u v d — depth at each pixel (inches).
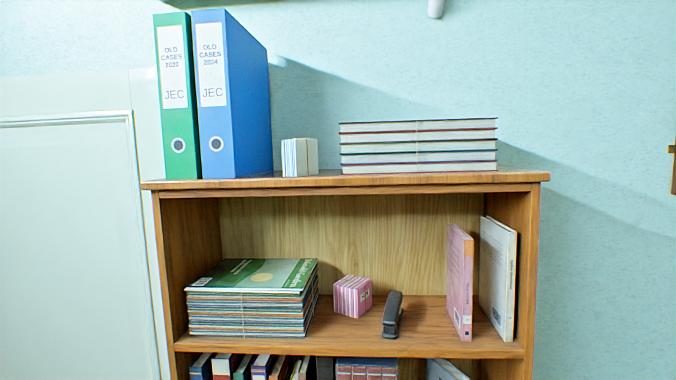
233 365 31.76
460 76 36.04
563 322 38.19
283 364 32.98
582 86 35.12
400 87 36.69
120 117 34.34
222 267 35.11
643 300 37.15
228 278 31.93
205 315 30.40
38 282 37.67
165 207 28.80
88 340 37.99
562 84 35.27
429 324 31.50
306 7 36.52
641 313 37.33
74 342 38.18
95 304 37.36
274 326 29.69
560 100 35.47
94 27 38.72
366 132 26.98
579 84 35.12
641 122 35.03
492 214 33.83
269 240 38.80
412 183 25.51
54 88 34.68
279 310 29.59
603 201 36.29
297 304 29.32
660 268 36.59
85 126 35.16
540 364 38.99
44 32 39.30
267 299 29.60
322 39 36.78
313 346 28.49
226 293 29.91
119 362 37.98
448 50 35.83
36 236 37.00
